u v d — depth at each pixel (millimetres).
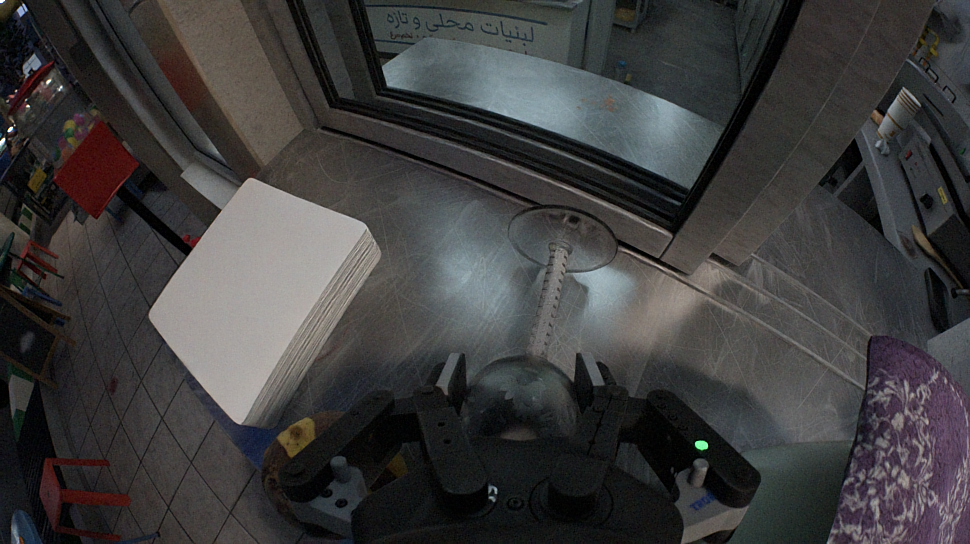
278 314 209
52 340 1121
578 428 93
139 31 192
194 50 194
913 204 353
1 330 711
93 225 1853
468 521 68
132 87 646
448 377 143
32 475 699
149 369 1227
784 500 77
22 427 839
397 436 123
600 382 131
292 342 201
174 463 1019
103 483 915
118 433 1059
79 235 1838
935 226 273
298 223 244
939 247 279
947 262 279
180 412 1130
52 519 441
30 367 940
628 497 70
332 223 239
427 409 117
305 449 91
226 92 248
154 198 1831
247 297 219
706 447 80
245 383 187
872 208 515
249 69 257
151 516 882
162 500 929
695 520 63
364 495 89
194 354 198
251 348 199
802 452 96
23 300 930
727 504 64
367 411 115
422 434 101
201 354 198
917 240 303
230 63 234
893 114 377
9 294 796
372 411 115
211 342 203
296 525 130
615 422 94
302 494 76
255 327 206
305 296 213
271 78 285
